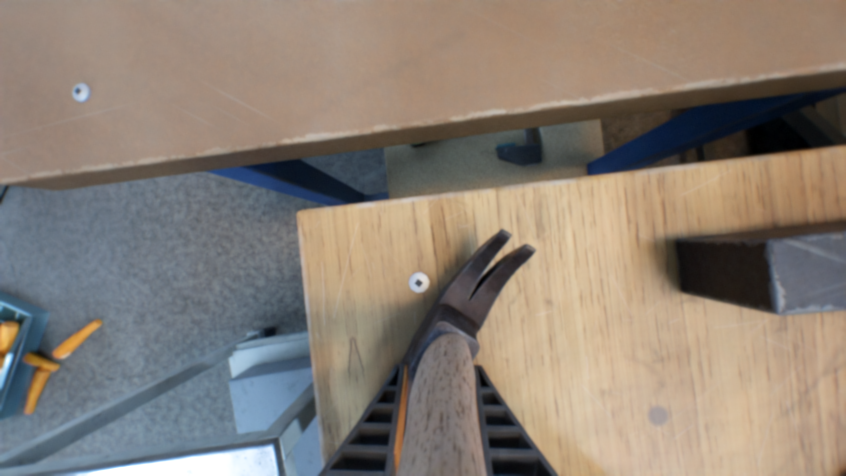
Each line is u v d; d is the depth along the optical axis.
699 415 0.197
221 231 1.172
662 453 0.199
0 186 1.164
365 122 0.216
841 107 0.744
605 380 0.202
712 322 0.197
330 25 0.218
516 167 0.865
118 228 1.204
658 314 0.200
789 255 0.139
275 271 1.154
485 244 0.166
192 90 0.226
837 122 0.760
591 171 0.828
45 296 1.225
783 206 0.195
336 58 0.218
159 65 0.228
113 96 0.230
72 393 1.212
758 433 0.195
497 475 0.112
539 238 0.206
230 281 1.167
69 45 0.234
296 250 1.149
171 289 1.185
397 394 0.145
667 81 0.201
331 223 0.217
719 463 0.196
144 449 0.407
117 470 0.373
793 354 0.193
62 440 0.521
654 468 0.199
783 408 0.194
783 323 0.194
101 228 1.210
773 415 0.194
